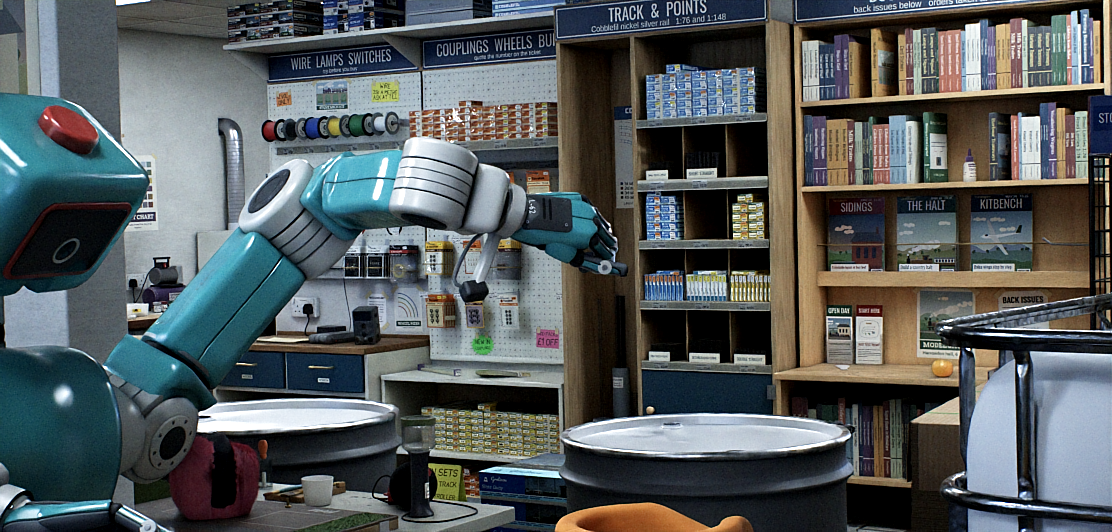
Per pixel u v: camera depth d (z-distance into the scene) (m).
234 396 7.054
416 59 6.744
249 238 1.336
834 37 5.567
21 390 1.146
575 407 6.080
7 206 1.085
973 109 5.509
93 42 2.425
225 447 2.844
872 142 5.511
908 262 5.604
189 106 9.206
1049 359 2.184
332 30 6.796
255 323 1.339
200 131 9.279
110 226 1.182
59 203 1.110
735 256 5.717
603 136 6.251
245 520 2.825
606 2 5.857
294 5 6.787
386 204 1.236
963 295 5.557
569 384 6.044
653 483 3.227
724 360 5.713
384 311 6.975
